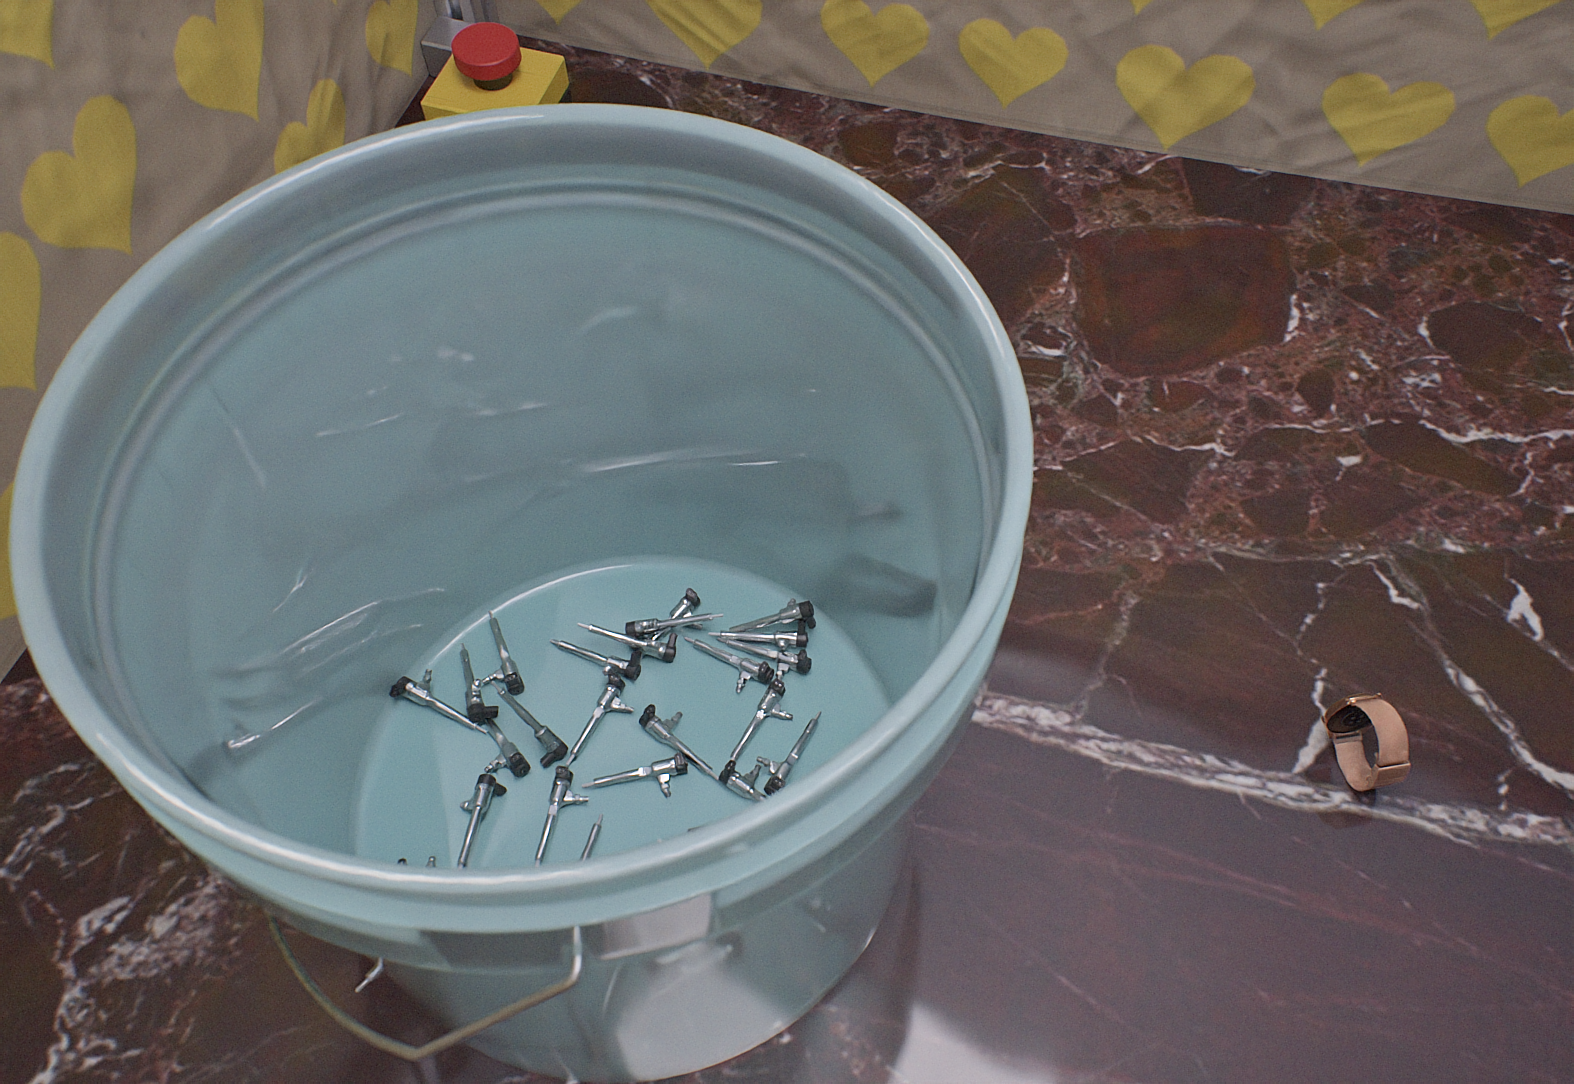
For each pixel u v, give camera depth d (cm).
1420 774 68.7
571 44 100.5
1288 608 73.9
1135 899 65.3
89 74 69.1
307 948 64.7
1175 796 68.1
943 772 68.9
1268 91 87.9
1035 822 67.4
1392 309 85.4
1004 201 91.3
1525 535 76.2
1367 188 91.2
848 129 95.4
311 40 85.1
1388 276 86.9
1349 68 85.4
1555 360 82.9
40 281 68.9
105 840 67.8
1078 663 72.2
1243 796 68.1
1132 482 78.6
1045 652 72.6
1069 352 84.1
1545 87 83.4
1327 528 76.7
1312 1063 61.3
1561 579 74.7
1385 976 63.4
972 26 90.0
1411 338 84.1
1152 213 90.4
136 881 66.7
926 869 66.2
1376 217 89.7
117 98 71.1
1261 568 75.3
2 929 65.6
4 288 66.9
